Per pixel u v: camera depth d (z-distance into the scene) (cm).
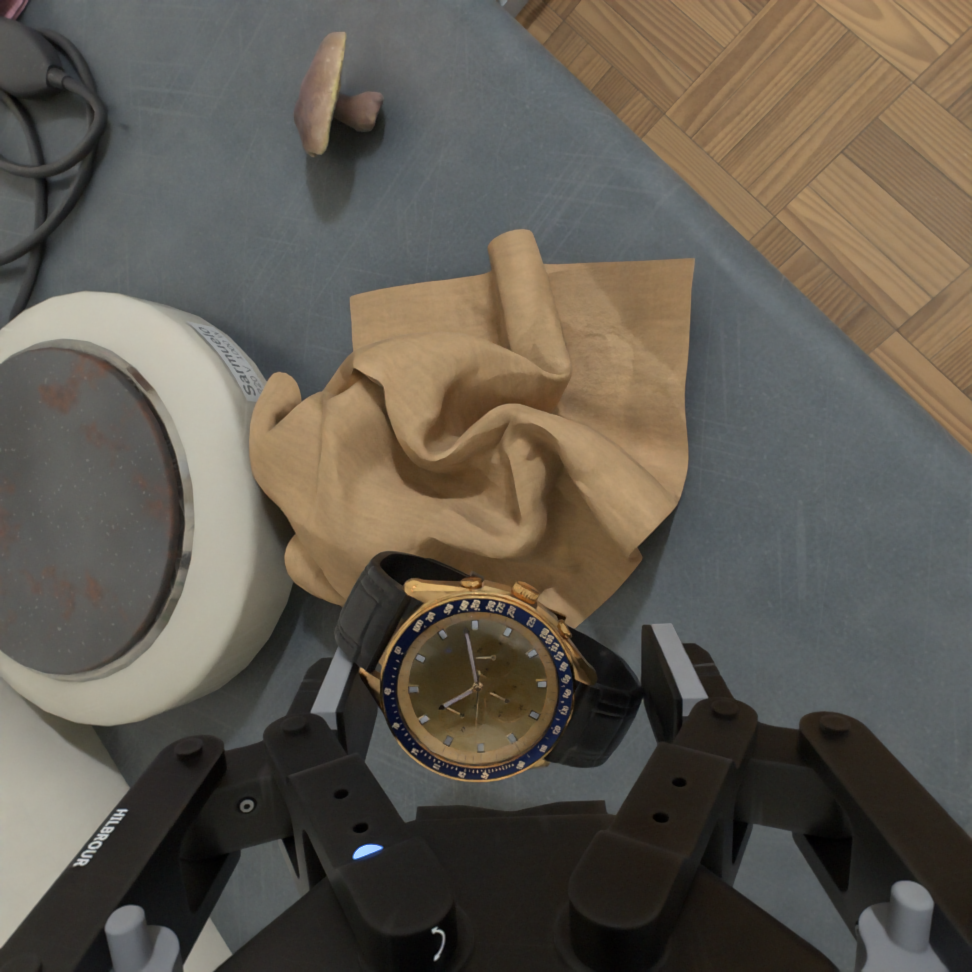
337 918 10.6
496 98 35.3
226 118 41.2
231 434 34.3
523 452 28.4
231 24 40.9
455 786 37.1
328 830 11.5
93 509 35.5
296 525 32.1
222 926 42.9
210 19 41.4
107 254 44.8
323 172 39.0
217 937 42.9
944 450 29.2
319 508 30.1
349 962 10.0
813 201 112.6
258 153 40.5
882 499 29.7
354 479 30.1
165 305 39.6
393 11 37.2
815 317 31.0
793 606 31.1
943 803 29.2
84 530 36.1
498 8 36.0
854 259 110.8
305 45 39.2
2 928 35.9
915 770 29.6
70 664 36.5
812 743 13.7
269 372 40.6
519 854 11.6
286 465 31.7
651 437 32.6
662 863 10.2
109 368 35.2
